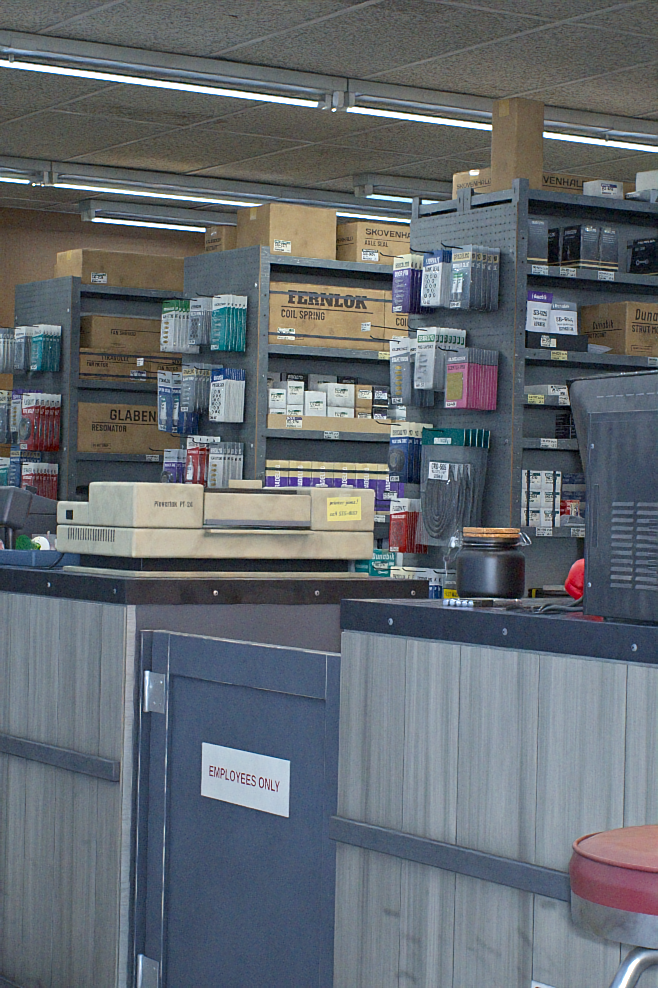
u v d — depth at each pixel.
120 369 10.008
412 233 7.659
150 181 10.123
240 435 8.604
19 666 4.858
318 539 4.753
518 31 6.986
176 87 7.550
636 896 2.357
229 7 6.741
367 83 7.829
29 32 7.173
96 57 7.290
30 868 4.786
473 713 3.420
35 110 8.619
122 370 10.013
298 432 8.606
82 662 4.591
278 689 4.011
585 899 2.432
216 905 4.208
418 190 10.157
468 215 7.379
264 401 8.522
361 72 7.707
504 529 3.724
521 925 3.305
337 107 7.874
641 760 3.081
